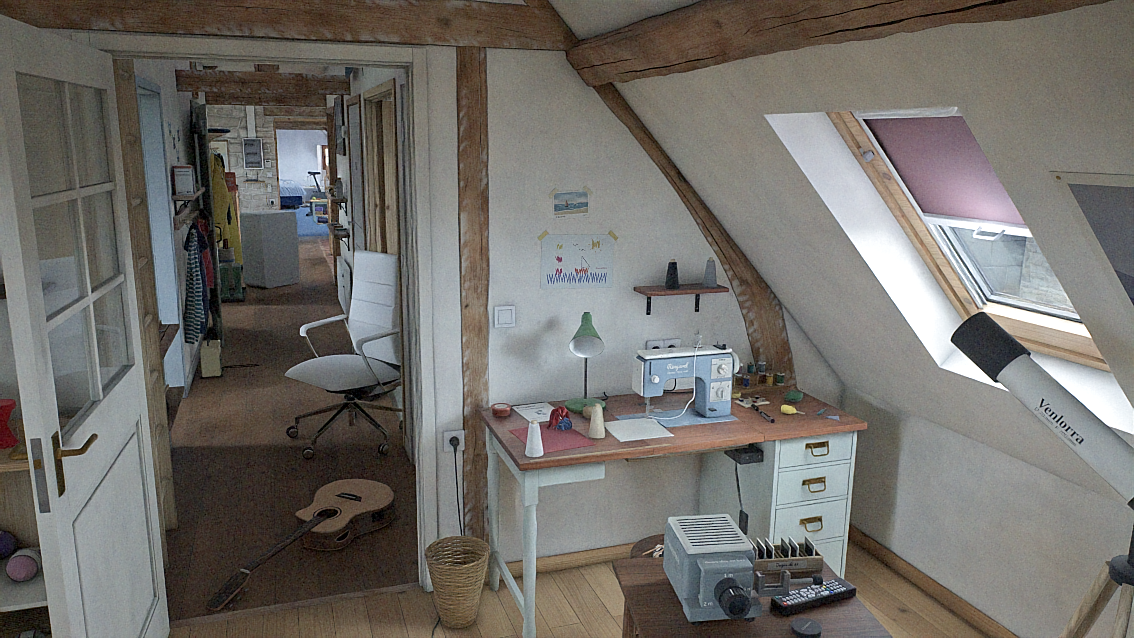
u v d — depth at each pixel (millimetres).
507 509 3360
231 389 5908
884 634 1604
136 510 2650
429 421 3160
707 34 2121
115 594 2376
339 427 5162
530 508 2742
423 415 3148
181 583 3351
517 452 2754
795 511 3098
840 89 1998
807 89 2111
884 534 3573
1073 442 1560
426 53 2894
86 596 2120
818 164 2488
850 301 2966
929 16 1461
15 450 1928
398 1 2822
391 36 2838
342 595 3271
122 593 2448
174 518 3798
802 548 1895
